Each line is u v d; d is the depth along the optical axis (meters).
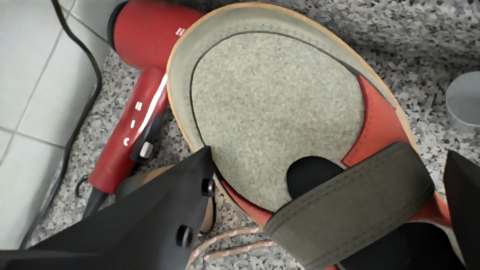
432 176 0.388
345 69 0.128
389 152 0.111
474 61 0.381
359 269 0.101
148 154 0.448
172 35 0.413
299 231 0.109
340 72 0.125
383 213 0.102
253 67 0.121
